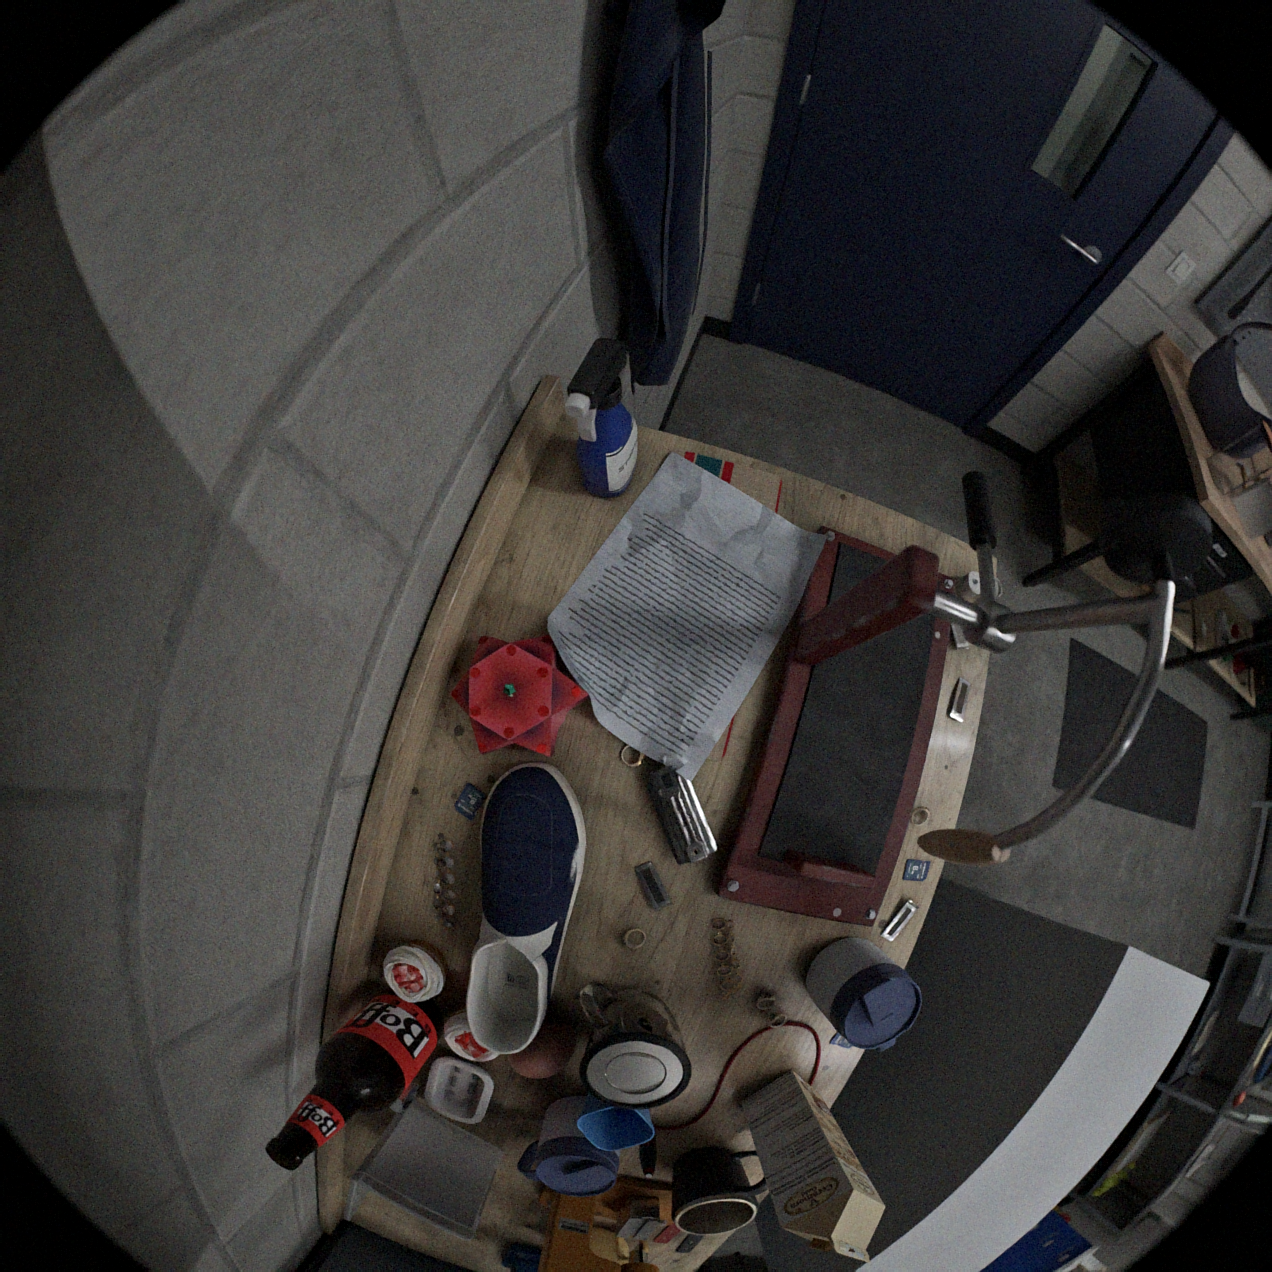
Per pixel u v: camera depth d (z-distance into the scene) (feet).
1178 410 2.075
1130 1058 1.020
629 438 1.475
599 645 1.601
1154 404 2.537
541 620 1.621
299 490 0.750
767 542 1.666
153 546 0.462
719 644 1.597
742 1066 1.311
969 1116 1.348
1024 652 4.604
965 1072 1.643
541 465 1.735
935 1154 1.295
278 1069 0.867
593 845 1.483
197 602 0.582
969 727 1.548
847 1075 1.283
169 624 0.530
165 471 0.441
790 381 5.240
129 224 0.173
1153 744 4.321
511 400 1.481
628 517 1.689
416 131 0.494
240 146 0.234
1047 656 4.594
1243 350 1.273
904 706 1.483
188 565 0.543
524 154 0.818
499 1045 1.104
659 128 0.963
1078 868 4.070
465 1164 1.030
